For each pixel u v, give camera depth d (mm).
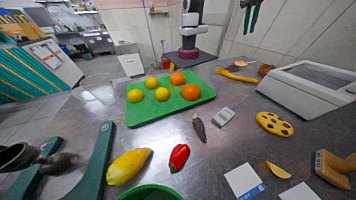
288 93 254
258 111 269
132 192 92
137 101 293
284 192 148
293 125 232
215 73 444
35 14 2617
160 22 1849
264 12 480
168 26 1944
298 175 164
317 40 358
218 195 151
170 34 2007
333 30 323
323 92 201
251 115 260
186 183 163
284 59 457
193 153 197
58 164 172
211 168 177
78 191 152
